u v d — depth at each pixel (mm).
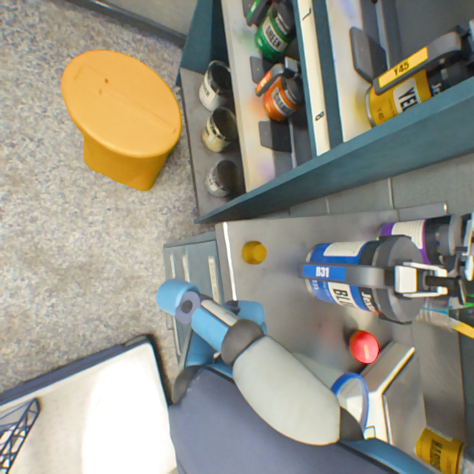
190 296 88
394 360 424
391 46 480
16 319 766
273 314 304
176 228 1103
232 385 62
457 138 341
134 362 811
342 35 360
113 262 941
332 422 51
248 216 1148
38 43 837
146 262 1015
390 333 504
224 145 1037
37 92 830
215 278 345
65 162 867
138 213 1007
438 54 261
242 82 614
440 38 257
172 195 1101
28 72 817
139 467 802
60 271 841
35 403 646
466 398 502
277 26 574
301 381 57
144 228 1018
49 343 812
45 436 663
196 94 1062
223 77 974
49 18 860
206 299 91
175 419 61
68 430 695
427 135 312
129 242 980
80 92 591
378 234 485
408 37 503
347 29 371
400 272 192
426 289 241
